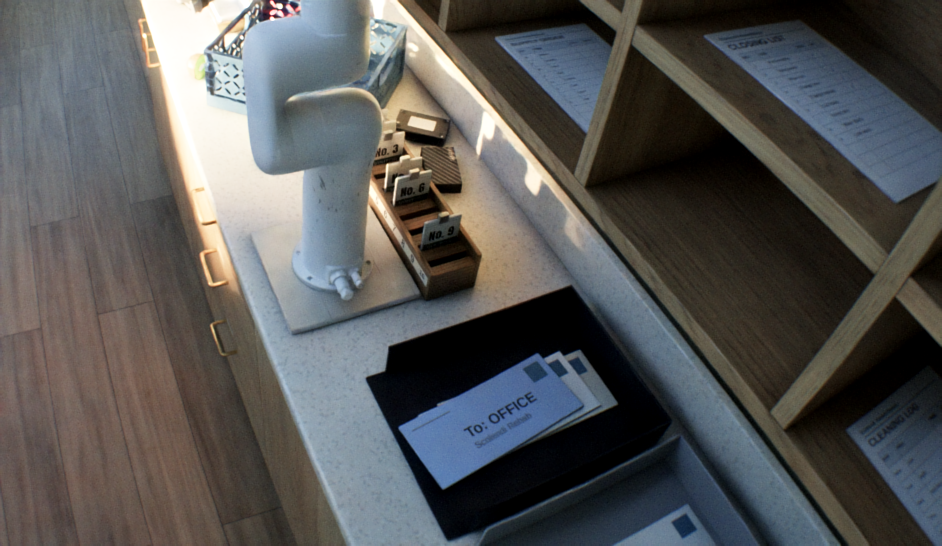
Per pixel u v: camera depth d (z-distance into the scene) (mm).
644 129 678
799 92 522
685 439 873
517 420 946
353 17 859
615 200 687
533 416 951
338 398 976
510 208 1281
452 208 1272
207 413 1907
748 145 493
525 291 1140
